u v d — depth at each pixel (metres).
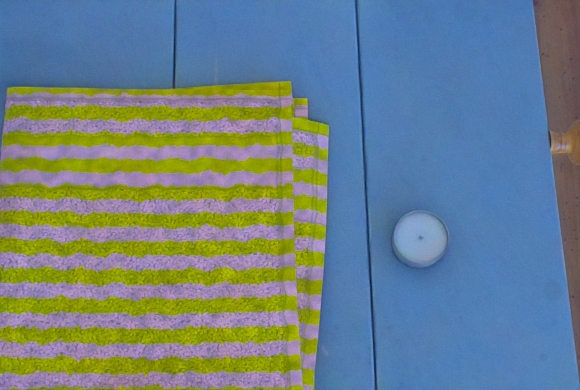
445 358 0.615
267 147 0.641
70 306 0.599
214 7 0.694
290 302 0.606
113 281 0.606
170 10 0.691
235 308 0.603
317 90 0.675
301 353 0.600
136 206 0.623
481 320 0.624
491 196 0.654
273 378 0.589
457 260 0.637
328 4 0.699
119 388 0.579
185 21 0.689
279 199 0.629
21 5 0.688
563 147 0.673
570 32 1.289
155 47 0.681
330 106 0.671
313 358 0.599
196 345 0.594
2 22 0.683
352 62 0.684
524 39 0.696
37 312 0.596
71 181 0.627
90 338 0.592
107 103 0.647
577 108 1.251
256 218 0.624
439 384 0.609
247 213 0.625
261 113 0.649
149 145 0.638
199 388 0.581
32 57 0.674
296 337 0.599
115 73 0.673
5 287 0.595
